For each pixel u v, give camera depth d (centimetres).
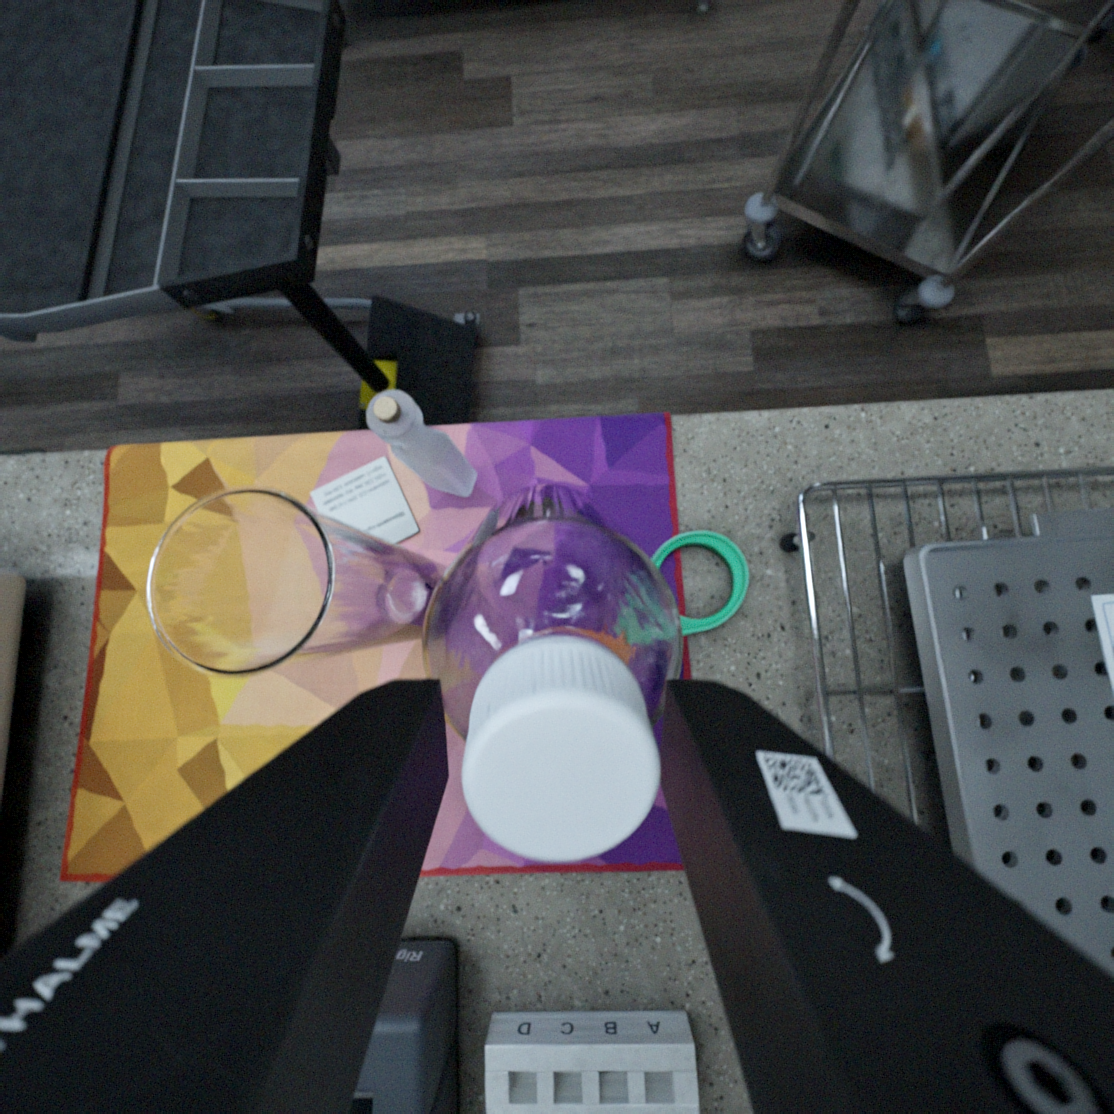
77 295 53.4
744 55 140.1
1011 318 125.3
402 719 8.3
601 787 6.6
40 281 56.6
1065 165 81.7
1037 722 24.7
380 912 6.3
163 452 32.5
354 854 5.7
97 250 55.3
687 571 29.9
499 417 128.3
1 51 61.6
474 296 133.5
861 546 29.6
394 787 6.8
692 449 31.0
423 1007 22.4
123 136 57.8
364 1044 5.8
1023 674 25.1
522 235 135.5
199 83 58.1
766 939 5.1
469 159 139.7
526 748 6.4
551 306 132.0
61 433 133.8
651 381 127.6
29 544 32.3
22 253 57.3
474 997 27.2
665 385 127.3
